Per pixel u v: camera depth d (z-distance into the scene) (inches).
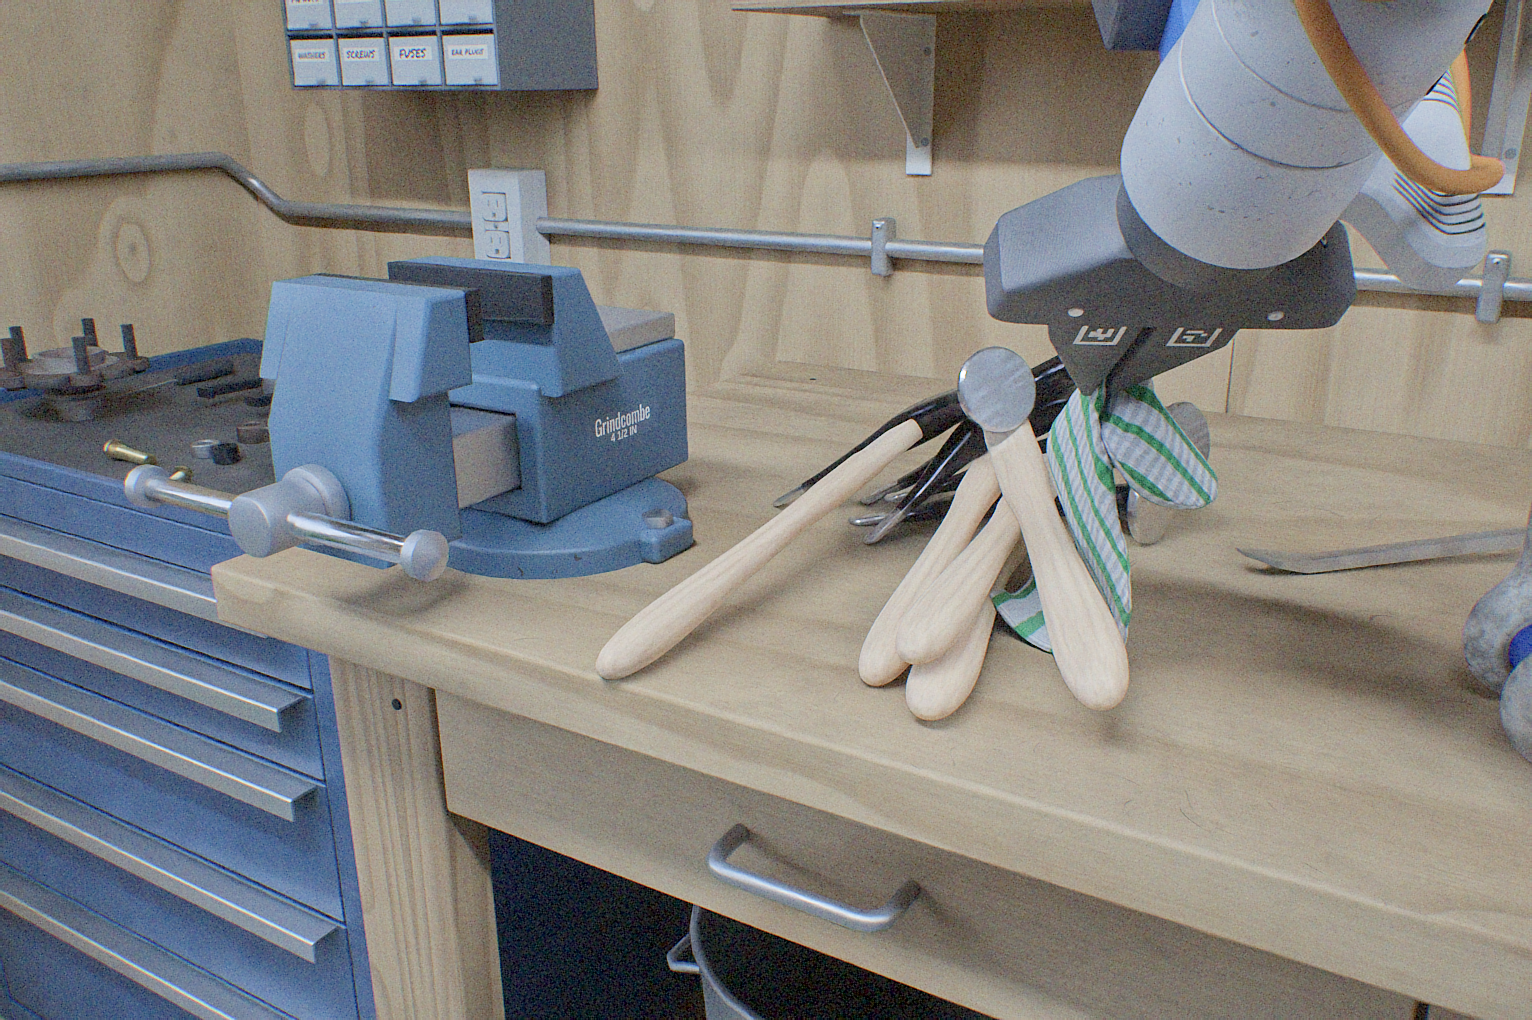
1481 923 16.51
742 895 25.96
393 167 58.13
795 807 24.53
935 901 23.40
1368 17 12.54
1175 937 20.98
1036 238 18.37
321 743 38.47
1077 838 19.14
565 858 48.48
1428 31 12.60
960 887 23.00
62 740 47.29
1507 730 19.84
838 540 30.41
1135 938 21.39
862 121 45.51
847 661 24.10
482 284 26.76
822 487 27.72
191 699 39.82
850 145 46.02
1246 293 18.28
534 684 24.50
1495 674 21.88
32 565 44.71
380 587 27.81
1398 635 25.00
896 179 45.46
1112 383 22.31
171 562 39.93
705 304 51.30
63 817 47.26
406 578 28.31
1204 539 30.27
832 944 25.05
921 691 21.44
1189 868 18.30
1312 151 14.14
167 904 46.67
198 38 59.51
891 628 23.34
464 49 46.64
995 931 22.88
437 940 32.06
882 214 46.13
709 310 51.28
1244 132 14.29
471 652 25.20
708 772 22.76
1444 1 12.54
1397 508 32.30
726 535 30.81
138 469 25.57
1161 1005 21.50
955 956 23.52
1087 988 22.19
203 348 61.00
